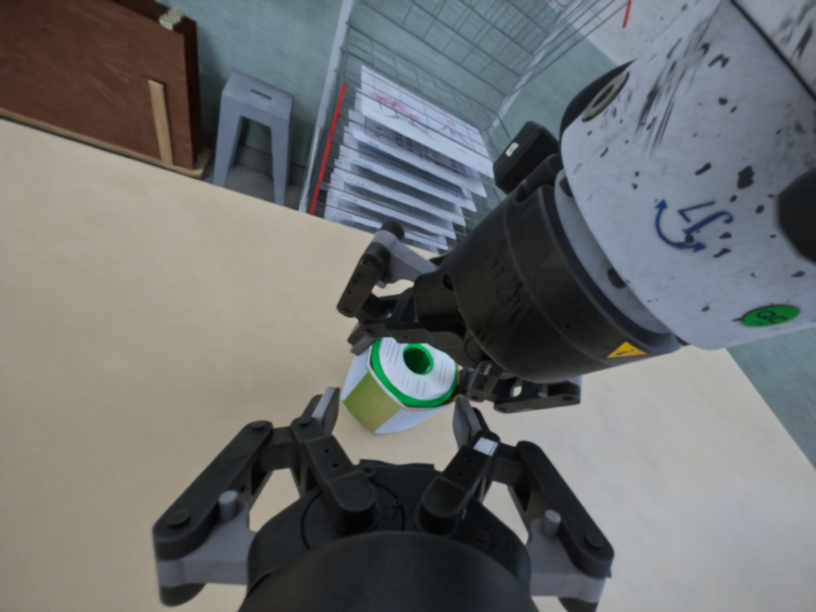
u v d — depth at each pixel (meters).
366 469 0.114
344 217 1.241
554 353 0.097
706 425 0.480
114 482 0.156
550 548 0.101
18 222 0.198
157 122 1.199
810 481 0.547
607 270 0.079
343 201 1.292
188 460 0.174
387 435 0.235
